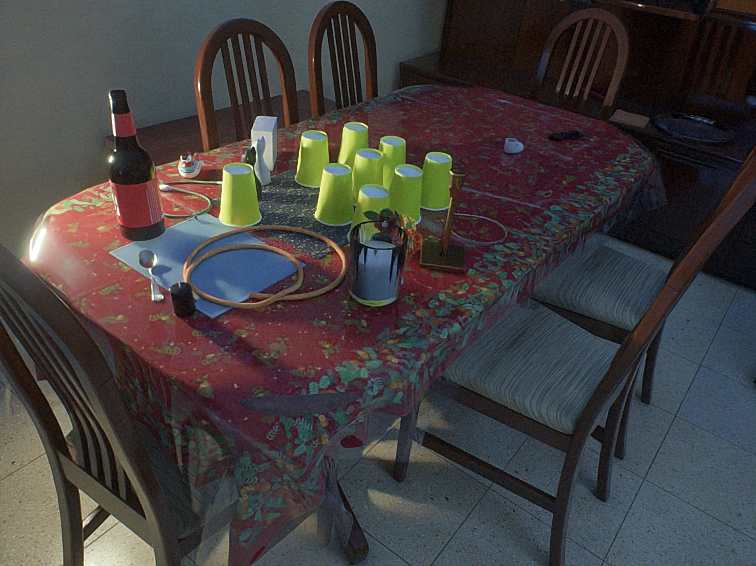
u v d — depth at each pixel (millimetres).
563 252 1389
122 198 1148
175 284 1017
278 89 2766
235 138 2268
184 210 1328
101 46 2082
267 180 1446
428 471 1751
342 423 909
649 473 1812
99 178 2282
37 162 2083
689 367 2231
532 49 3260
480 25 3381
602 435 1636
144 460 881
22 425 1765
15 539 1483
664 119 2824
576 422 1314
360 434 953
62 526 1251
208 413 873
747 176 1342
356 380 934
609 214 1586
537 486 1740
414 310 1099
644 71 2973
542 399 1353
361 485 1693
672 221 2760
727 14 2397
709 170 2582
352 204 1329
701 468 1845
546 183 1604
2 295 789
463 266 1209
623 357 1160
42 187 2132
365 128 1529
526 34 3247
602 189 1602
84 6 1986
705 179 2606
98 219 1267
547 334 1539
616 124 2719
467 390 1420
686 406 2061
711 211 1536
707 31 2749
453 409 1960
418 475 1737
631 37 2947
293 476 919
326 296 1113
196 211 1329
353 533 1486
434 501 1670
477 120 1962
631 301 1696
